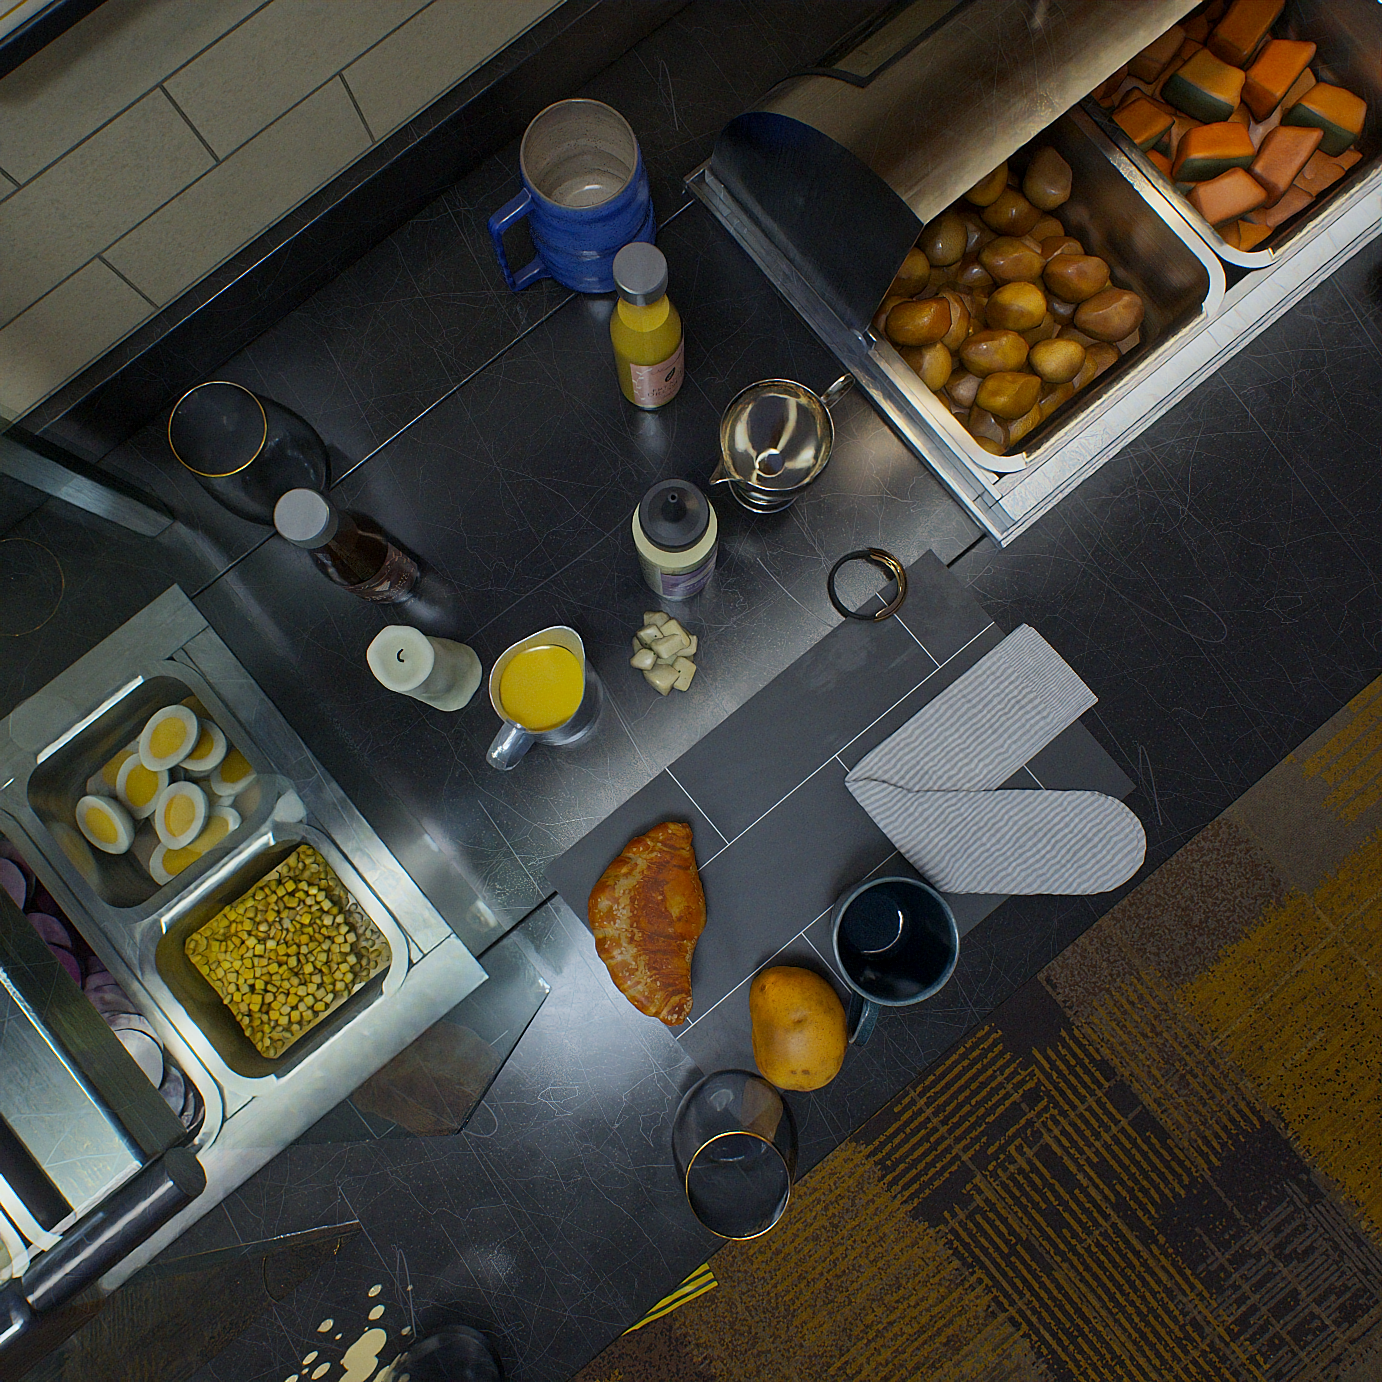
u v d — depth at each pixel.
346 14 0.627
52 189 0.588
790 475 0.750
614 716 0.772
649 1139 0.743
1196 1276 1.594
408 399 0.794
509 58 0.746
